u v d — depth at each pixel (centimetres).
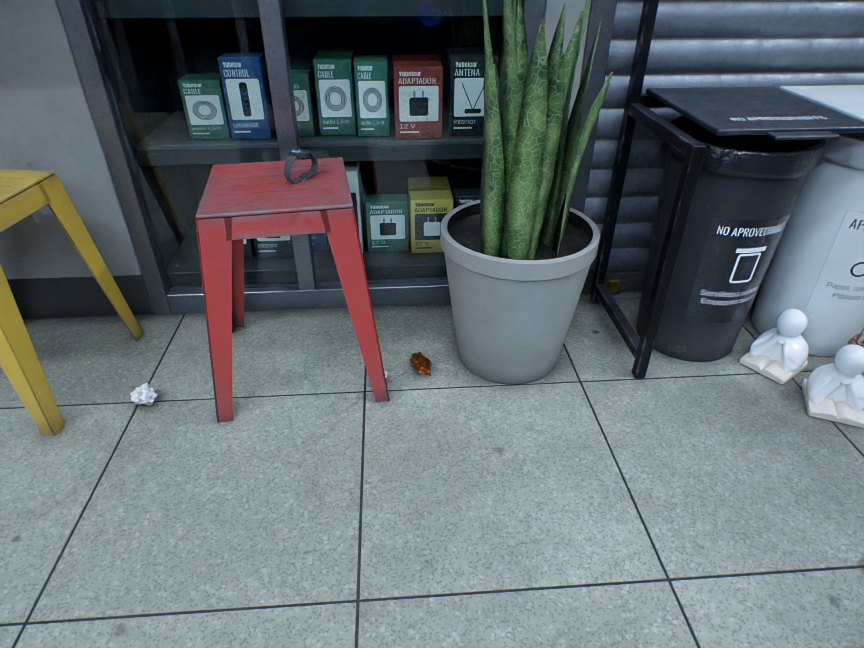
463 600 90.7
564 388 133.1
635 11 127.0
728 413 126.2
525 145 103.6
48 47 120.9
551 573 94.6
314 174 119.0
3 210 109.5
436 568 95.3
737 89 131.9
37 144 131.5
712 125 107.0
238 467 113.2
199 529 101.5
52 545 98.7
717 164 113.4
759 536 100.4
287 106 130.8
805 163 112.3
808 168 114.1
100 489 108.7
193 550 98.0
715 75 136.6
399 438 119.8
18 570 94.9
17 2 116.1
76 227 128.2
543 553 97.6
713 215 120.2
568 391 132.2
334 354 143.7
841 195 123.0
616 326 145.9
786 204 118.5
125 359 141.9
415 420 124.2
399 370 138.5
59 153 132.9
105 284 136.9
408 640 85.6
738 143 134.9
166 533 100.8
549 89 99.6
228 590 92.0
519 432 121.3
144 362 140.9
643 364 133.7
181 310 158.3
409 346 146.5
